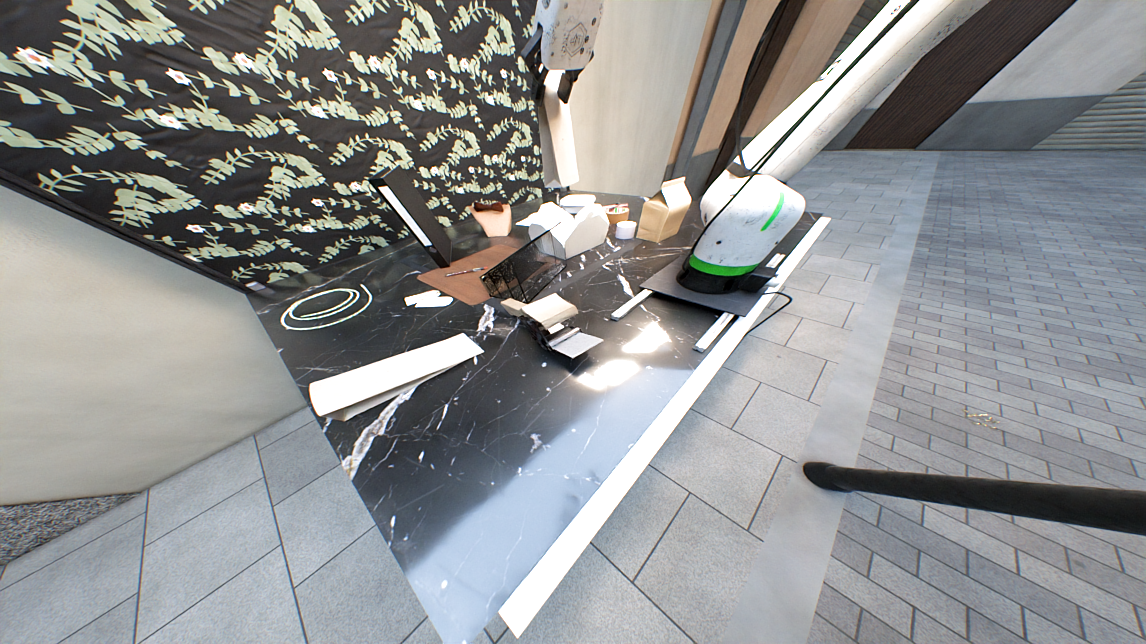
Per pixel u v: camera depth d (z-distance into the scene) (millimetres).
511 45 835
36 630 744
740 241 414
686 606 678
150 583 804
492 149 1009
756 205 365
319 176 724
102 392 764
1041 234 1972
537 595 239
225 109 557
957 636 608
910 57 307
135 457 931
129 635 721
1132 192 2419
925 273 1711
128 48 454
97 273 623
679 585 709
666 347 462
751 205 369
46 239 553
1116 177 2739
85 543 902
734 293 532
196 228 633
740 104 317
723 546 762
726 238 423
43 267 572
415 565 261
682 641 635
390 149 793
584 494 297
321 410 359
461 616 231
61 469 817
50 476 810
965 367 1152
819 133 379
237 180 629
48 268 576
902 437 951
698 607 675
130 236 566
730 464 928
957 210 2427
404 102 746
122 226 561
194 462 1088
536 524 279
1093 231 1945
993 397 1038
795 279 1779
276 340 573
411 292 688
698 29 1366
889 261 1857
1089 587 648
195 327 807
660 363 435
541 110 467
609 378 419
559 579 246
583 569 749
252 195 661
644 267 690
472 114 885
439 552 267
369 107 704
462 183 1014
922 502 803
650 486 896
